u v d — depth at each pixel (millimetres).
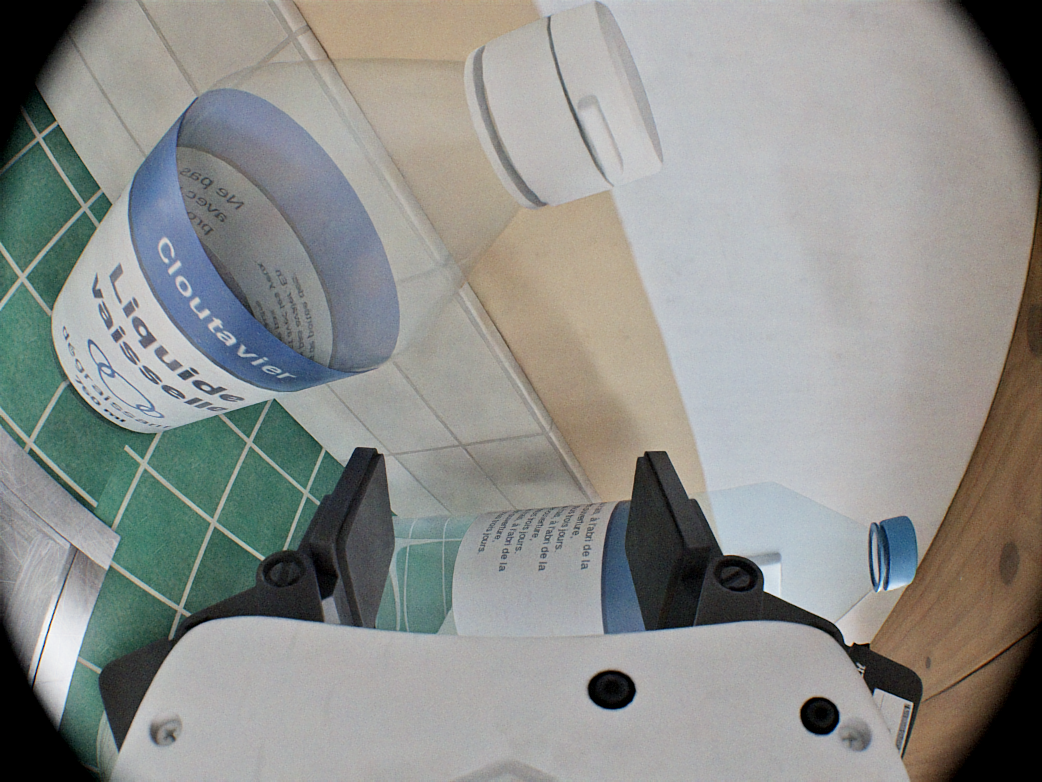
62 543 142
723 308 190
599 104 65
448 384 238
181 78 134
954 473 234
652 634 59
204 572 212
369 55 138
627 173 77
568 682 52
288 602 78
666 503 108
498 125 72
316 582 86
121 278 100
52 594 130
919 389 195
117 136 153
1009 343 159
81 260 115
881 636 447
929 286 155
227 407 146
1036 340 130
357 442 293
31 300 141
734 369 212
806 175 142
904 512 273
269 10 117
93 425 169
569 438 270
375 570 114
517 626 221
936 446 221
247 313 96
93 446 168
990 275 140
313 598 80
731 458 259
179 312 100
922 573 315
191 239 85
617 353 219
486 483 299
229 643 53
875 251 153
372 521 114
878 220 144
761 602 80
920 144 118
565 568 218
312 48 130
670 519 103
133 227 91
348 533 96
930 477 241
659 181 158
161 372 122
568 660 55
